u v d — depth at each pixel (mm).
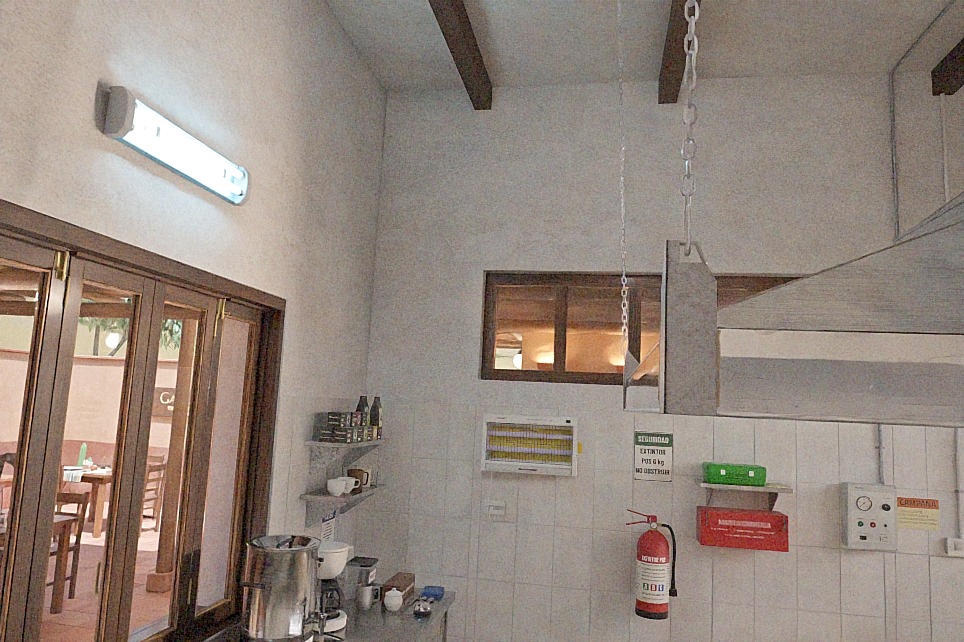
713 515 3113
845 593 3107
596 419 3431
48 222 1567
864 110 3395
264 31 2513
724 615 3191
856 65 3353
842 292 780
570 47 3333
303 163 2871
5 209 1451
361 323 3611
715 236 3449
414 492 3555
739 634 3167
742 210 3442
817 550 3155
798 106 3461
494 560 3429
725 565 3221
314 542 2409
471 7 3035
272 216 2616
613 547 3329
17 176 1470
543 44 3318
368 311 3713
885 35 3076
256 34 2457
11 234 1523
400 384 3656
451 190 3756
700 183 3501
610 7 2981
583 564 3345
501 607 3390
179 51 2018
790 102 3471
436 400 3606
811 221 3370
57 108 1573
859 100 3407
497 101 3778
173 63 1992
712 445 3308
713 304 703
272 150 2601
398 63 3578
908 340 670
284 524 2772
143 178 1877
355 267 3503
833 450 3202
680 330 706
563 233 3602
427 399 3616
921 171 3304
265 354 2702
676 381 699
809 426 3237
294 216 2801
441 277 3696
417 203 3783
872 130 3375
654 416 3380
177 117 2019
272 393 2684
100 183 1716
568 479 3416
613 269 3524
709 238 3453
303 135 2863
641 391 1171
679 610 3233
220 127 2246
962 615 3004
